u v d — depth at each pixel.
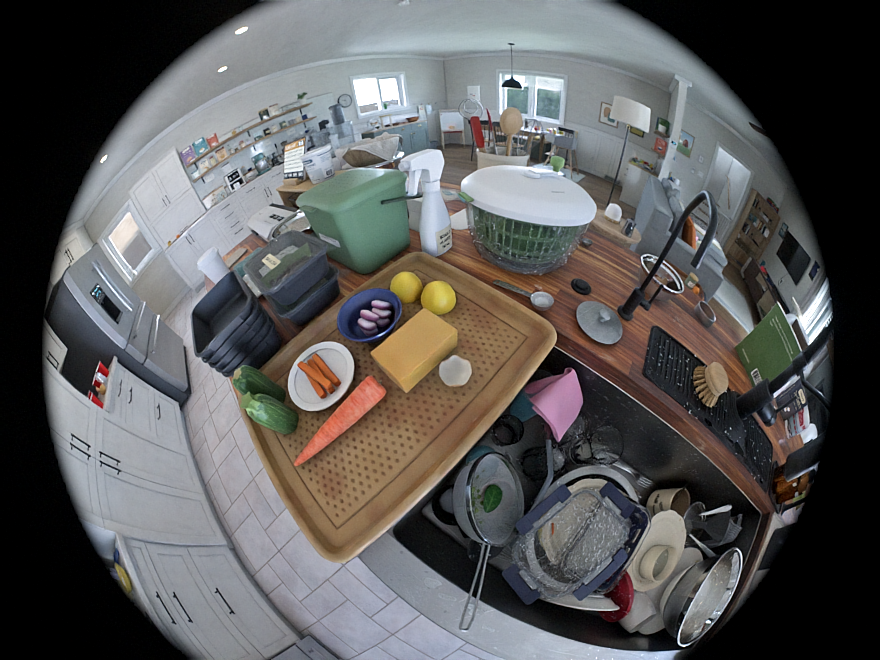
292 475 0.261
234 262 0.618
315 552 0.854
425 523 0.422
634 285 0.406
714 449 0.207
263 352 0.350
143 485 0.419
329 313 0.389
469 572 0.283
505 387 0.305
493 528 0.351
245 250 0.641
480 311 0.380
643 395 0.298
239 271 0.542
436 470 0.248
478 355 0.338
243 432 1.226
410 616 0.667
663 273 0.381
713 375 0.225
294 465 0.259
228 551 0.690
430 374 0.328
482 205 0.328
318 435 0.270
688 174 1.825
